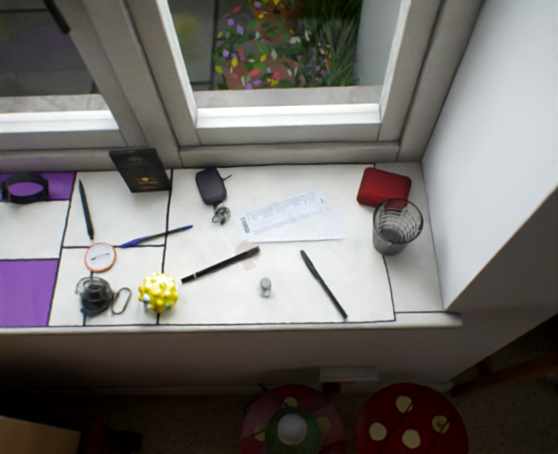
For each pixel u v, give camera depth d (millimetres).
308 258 915
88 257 936
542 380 1669
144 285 856
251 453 1340
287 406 1380
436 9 692
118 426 1653
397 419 1332
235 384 1582
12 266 939
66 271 931
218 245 941
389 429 1322
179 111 882
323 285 892
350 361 1273
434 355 1215
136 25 712
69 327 887
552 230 588
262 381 1540
